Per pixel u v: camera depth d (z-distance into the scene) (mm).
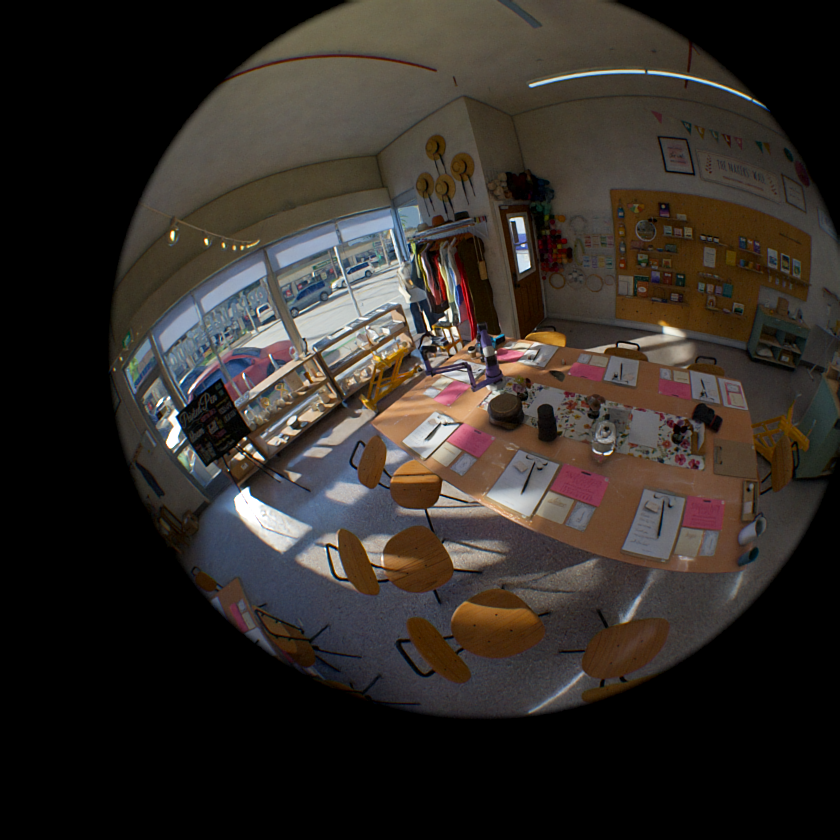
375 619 677
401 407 1632
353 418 2754
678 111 991
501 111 2234
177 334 1042
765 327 1594
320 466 2059
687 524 504
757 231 1156
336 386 2887
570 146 2327
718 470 617
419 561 852
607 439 907
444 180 2575
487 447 1203
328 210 2561
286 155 1486
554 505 835
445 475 1087
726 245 1580
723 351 2182
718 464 642
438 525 1448
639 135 1649
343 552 643
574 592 803
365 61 595
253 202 1643
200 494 1010
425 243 2909
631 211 2370
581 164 2420
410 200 3192
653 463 840
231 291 1731
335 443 2375
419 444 1293
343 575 987
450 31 462
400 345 4094
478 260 2755
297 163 1855
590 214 2799
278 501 1560
